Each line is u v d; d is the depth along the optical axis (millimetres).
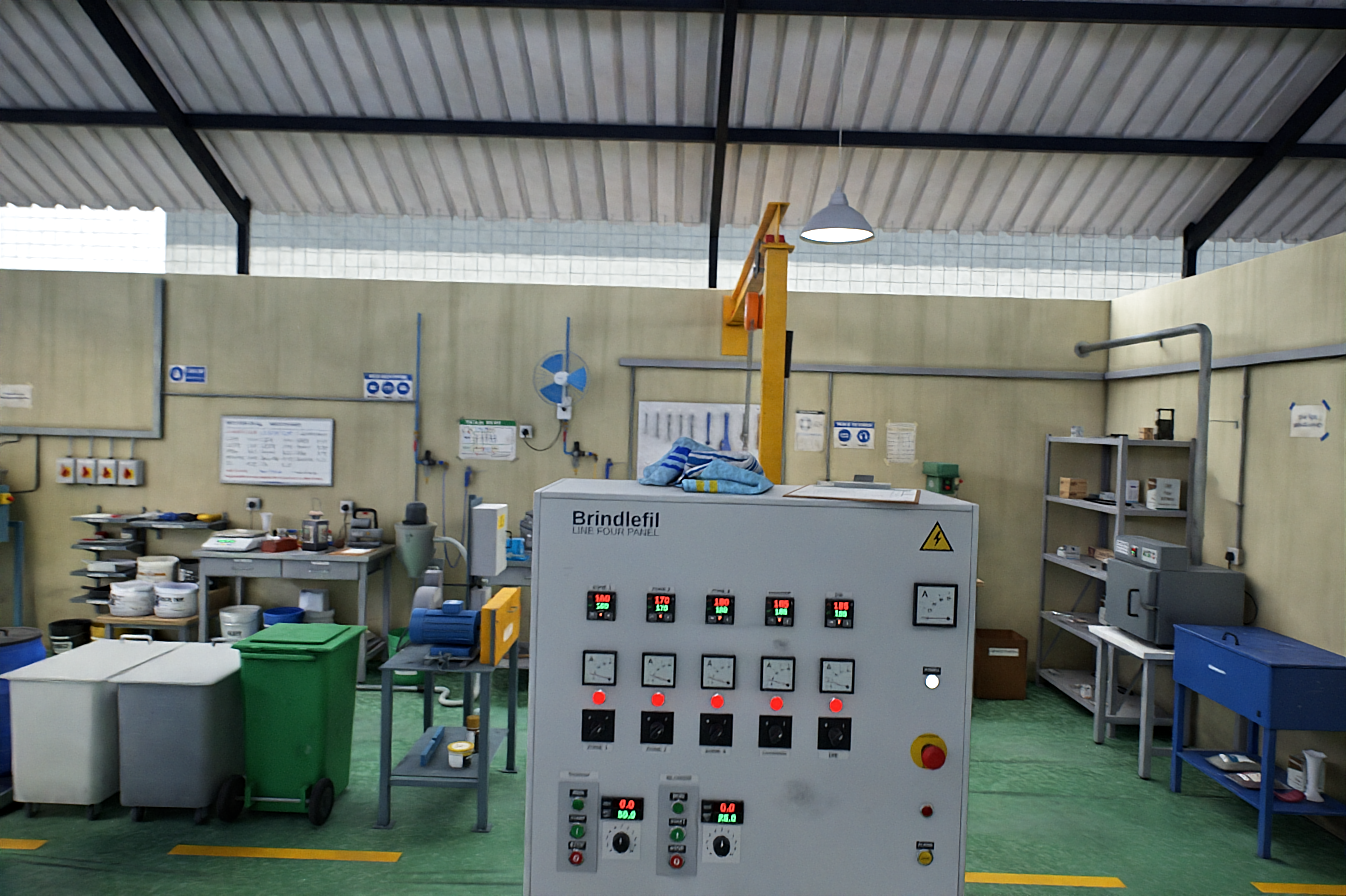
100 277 6474
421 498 6492
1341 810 3862
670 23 4973
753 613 1468
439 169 6183
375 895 3333
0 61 5383
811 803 1475
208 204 6576
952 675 1467
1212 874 3689
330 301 6461
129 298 6476
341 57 5303
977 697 6047
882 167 5985
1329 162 5846
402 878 3462
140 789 3803
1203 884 3604
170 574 6303
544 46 5147
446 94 5516
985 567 6463
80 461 6419
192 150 5810
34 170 6288
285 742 3936
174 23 5081
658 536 1466
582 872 1482
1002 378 6427
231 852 3624
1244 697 3976
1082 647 6471
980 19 4792
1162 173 5953
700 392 6451
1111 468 6316
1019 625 6472
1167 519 5572
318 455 6479
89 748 3797
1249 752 4535
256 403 6486
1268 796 3833
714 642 1469
